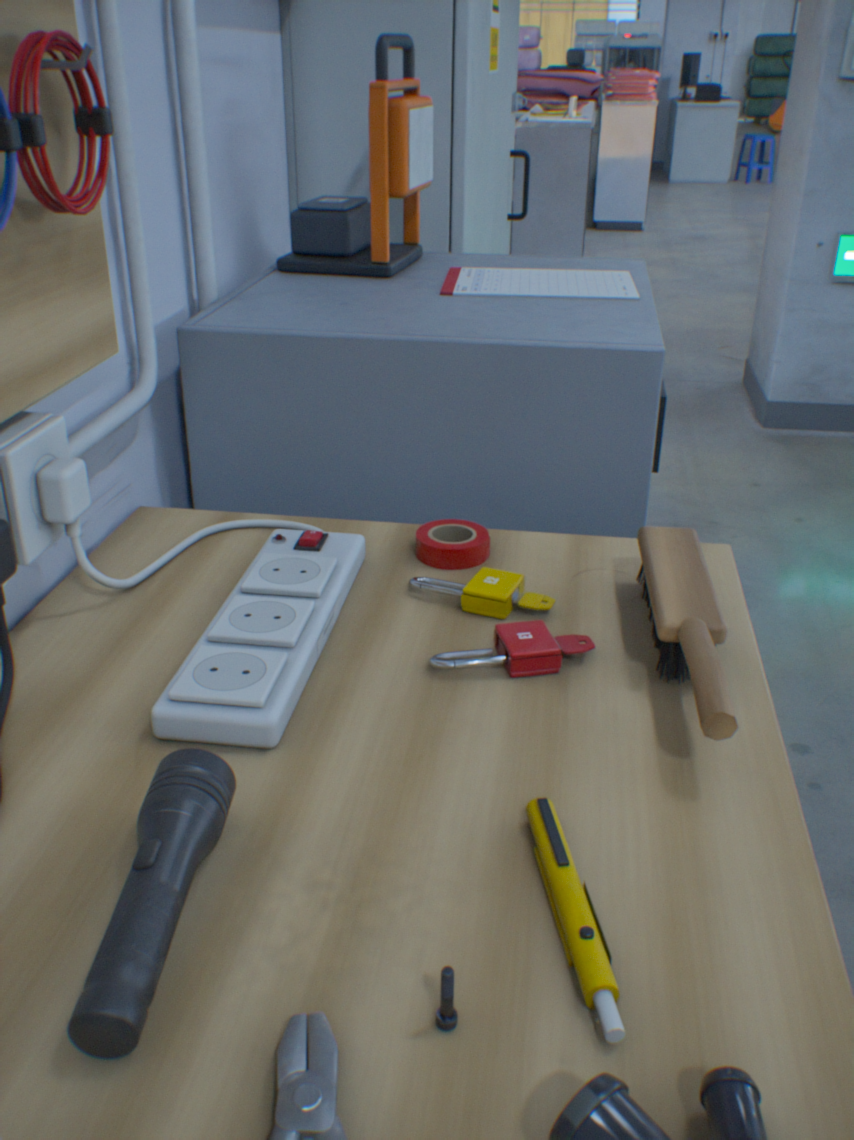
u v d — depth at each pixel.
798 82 3.753
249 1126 0.422
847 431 3.856
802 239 3.603
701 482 3.397
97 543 0.926
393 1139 0.417
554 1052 0.453
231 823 0.584
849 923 1.681
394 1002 0.476
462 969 0.493
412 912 0.525
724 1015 0.472
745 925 0.520
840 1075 0.445
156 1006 0.473
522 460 0.997
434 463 1.011
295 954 0.501
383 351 0.971
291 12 1.343
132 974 0.454
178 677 0.675
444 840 0.573
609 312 1.061
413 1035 0.460
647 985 0.486
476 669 0.732
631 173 7.989
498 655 0.749
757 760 0.641
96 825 0.582
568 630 0.783
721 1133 0.397
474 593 0.795
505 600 0.788
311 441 1.020
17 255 0.735
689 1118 0.427
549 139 5.566
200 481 1.055
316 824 0.584
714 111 10.795
